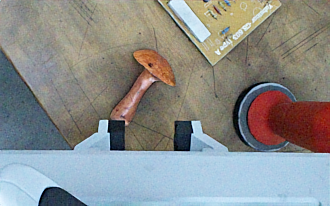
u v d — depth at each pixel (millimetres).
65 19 342
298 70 382
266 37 372
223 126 379
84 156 233
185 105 370
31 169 120
